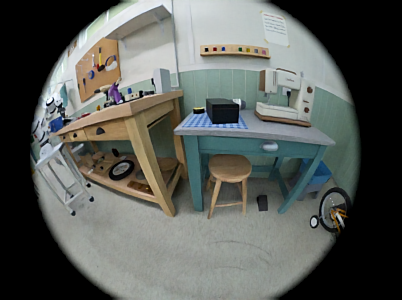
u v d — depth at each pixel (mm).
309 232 479
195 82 779
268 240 575
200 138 522
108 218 787
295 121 469
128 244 612
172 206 836
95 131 527
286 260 389
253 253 525
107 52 651
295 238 500
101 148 1515
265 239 589
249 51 524
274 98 695
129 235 682
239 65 634
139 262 502
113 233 667
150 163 547
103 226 702
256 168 1040
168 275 447
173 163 1068
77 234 530
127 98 429
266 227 669
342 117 474
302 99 401
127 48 655
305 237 463
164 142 1155
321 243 335
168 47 643
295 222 613
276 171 955
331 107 504
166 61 715
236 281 379
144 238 679
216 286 371
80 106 1125
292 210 717
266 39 454
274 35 408
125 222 782
